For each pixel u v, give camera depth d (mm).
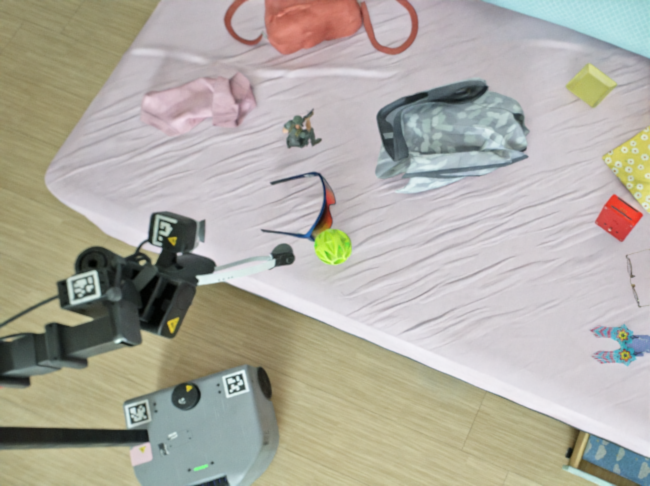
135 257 702
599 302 1144
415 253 1165
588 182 1208
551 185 1206
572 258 1168
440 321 1131
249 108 1228
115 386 1648
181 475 1435
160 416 1471
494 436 1619
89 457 1598
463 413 1635
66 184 1199
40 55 1922
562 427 1627
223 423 1468
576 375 1107
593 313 1139
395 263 1159
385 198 1197
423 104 1217
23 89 1889
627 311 1140
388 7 1315
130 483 1582
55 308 1704
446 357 1123
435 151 1201
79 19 1958
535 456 1606
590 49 1287
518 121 1223
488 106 1199
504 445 1613
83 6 1972
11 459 1595
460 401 1643
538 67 1278
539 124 1242
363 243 1168
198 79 1247
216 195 1193
